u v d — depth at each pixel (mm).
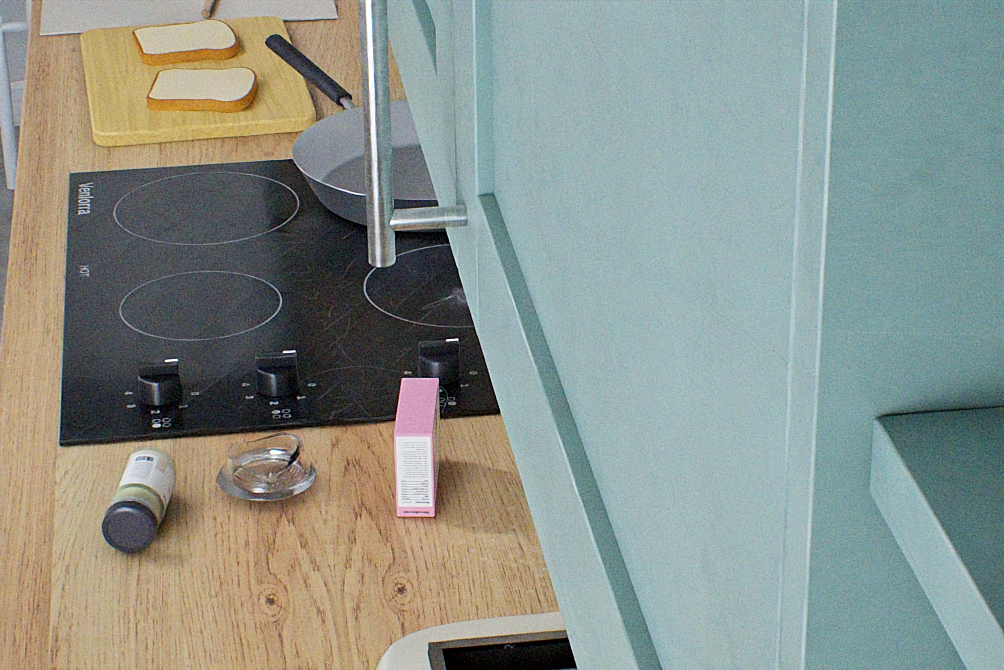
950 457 487
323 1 3088
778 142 514
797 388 513
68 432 2086
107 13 3057
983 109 477
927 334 497
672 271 682
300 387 2155
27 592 1873
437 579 1883
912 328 496
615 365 787
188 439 2085
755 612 570
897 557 520
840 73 470
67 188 2574
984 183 484
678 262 672
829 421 503
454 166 1144
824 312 492
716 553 609
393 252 1109
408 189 2535
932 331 497
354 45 2955
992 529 462
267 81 2804
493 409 2117
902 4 465
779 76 509
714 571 613
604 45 764
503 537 1937
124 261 2395
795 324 511
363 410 2115
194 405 2127
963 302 495
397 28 1391
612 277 781
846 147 477
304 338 2240
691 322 660
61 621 1837
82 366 2196
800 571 523
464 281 1138
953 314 496
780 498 536
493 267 1025
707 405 647
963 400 505
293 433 2093
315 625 1828
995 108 477
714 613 617
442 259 2390
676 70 656
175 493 2004
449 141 1158
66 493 2007
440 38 1164
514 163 995
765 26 518
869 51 469
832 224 484
